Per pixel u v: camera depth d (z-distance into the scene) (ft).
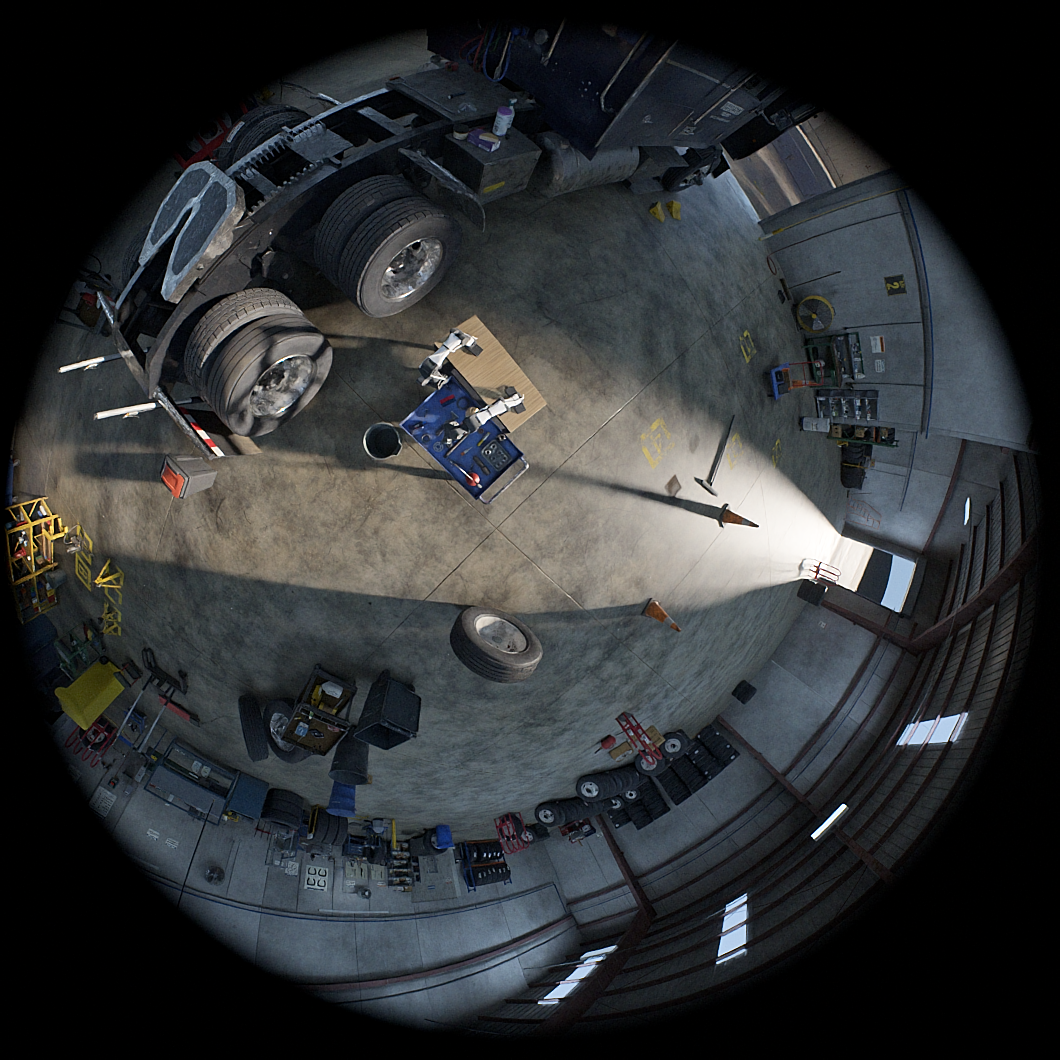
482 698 11.574
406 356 6.398
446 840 15.889
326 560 7.440
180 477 3.684
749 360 10.457
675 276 7.715
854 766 11.086
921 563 15.557
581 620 11.732
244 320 2.450
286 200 1.489
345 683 8.388
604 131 1.809
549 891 19.887
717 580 15.037
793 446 14.536
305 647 7.973
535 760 15.862
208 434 3.371
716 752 26.471
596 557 10.794
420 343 6.386
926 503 13.486
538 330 7.258
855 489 26.338
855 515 28.654
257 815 6.599
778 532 17.088
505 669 6.945
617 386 8.706
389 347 6.138
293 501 6.536
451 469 5.416
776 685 28.530
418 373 6.688
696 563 13.472
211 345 2.189
